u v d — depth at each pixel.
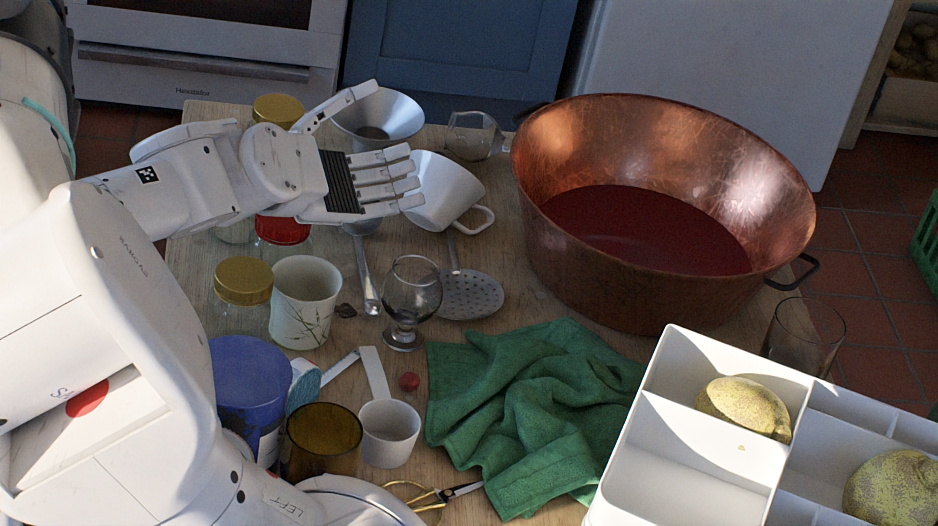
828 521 1.305
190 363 0.854
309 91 3.310
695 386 1.426
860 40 3.252
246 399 1.469
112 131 3.297
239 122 2.058
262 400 1.472
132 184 1.421
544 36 3.284
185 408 0.843
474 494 1.602
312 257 1.733
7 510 0.861
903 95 3.697
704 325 1.842
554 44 3.299
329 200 1.641
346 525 0.965
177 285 0.902
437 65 3.311
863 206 3.571
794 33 3.229
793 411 1.401
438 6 3.228
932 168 3.757
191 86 3.280
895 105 3.714
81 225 0.814
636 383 1.739
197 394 0.846
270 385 1.489
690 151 2.029
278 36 3.208
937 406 2.200
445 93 3.434
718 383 1.372
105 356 0.833
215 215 1.455
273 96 1.917
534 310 1.855
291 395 1.610
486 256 1.921
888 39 3.566
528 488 1.596
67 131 0.931
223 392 1.470
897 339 3.197
